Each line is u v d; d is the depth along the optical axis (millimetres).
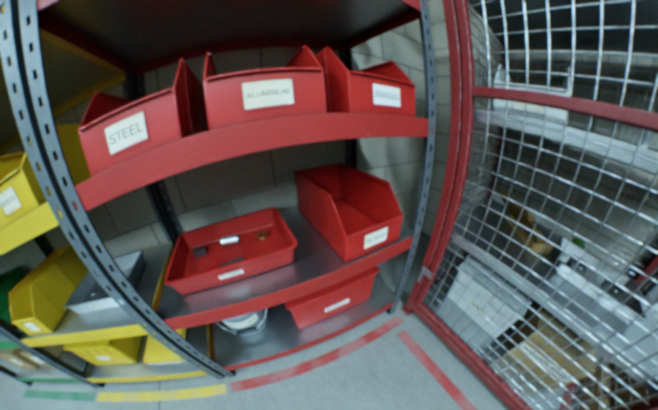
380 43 632
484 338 491
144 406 296
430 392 433
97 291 330
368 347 686
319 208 577
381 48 648
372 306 765
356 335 750
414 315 793
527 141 490
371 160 923
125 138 172
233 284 453
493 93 254
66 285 248
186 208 638
